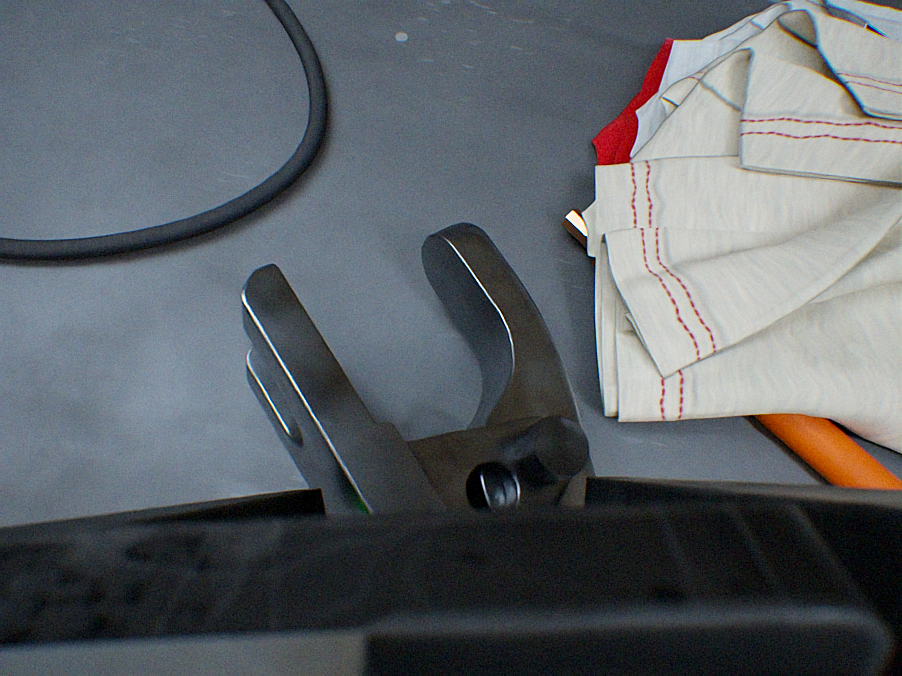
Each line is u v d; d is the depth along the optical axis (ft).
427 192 0.698
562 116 0.751
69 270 0.642
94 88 0.747
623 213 0.621
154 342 0.611
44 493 0.547
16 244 0.626
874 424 0.529
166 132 0.723
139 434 0.572
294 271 0.649
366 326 0.625
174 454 0.565
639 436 0.584
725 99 0.645
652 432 0.586
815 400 0.517
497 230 0.679
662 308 0.550
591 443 0.580
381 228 0.675
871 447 0.587
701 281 0.554
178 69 0.765
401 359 0.611
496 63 0.786
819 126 0.612
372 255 0.660
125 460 0.561
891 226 0.536
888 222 0.538
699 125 0.646
